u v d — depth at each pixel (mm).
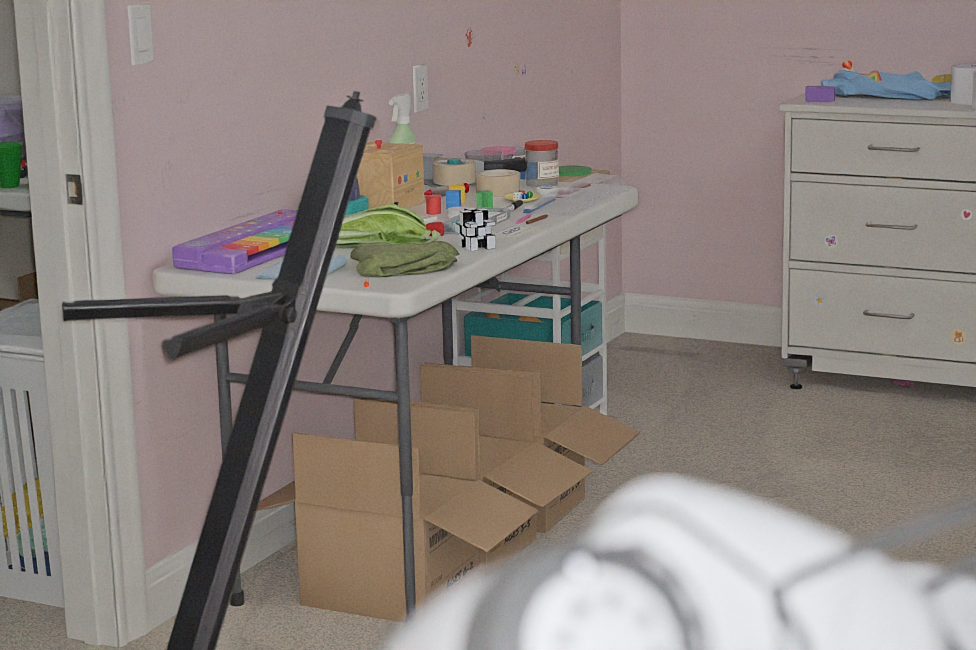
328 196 3079
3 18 5564
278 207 4271
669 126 5976
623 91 6016
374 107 4619
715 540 888
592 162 5863
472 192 4563
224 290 3735
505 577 813
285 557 4328
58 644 3889
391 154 4292
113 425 3779
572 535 4421
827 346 5445
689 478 4788
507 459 4382
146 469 3907
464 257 3869
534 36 5404
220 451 4148
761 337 5993
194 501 4075
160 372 3921
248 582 4188
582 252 5856
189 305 3065
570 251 4561
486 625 799
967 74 5199
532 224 4177
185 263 3804
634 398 5469
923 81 5340
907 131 5200
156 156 3842
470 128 5094
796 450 4982
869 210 5298
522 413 4341
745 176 5906
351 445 3900
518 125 5361
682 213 6026
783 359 5515
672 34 5901
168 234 3903
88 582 3845
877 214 5291
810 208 5370
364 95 4571
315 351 4472
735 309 6013
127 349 3784
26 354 3916
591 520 4514
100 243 3689
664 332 6134
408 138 4527
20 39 3613
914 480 4734
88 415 3757
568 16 5603
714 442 5062
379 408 4160
